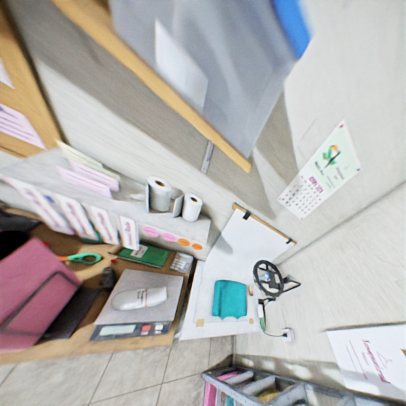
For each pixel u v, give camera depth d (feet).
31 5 0.750
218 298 2.906
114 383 2.859
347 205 2.261
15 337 1.100
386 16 0.881
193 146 1.366
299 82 1.080
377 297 1.902
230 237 2.584
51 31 0.815
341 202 2.192
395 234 1.925
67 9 0.425
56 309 1.422
